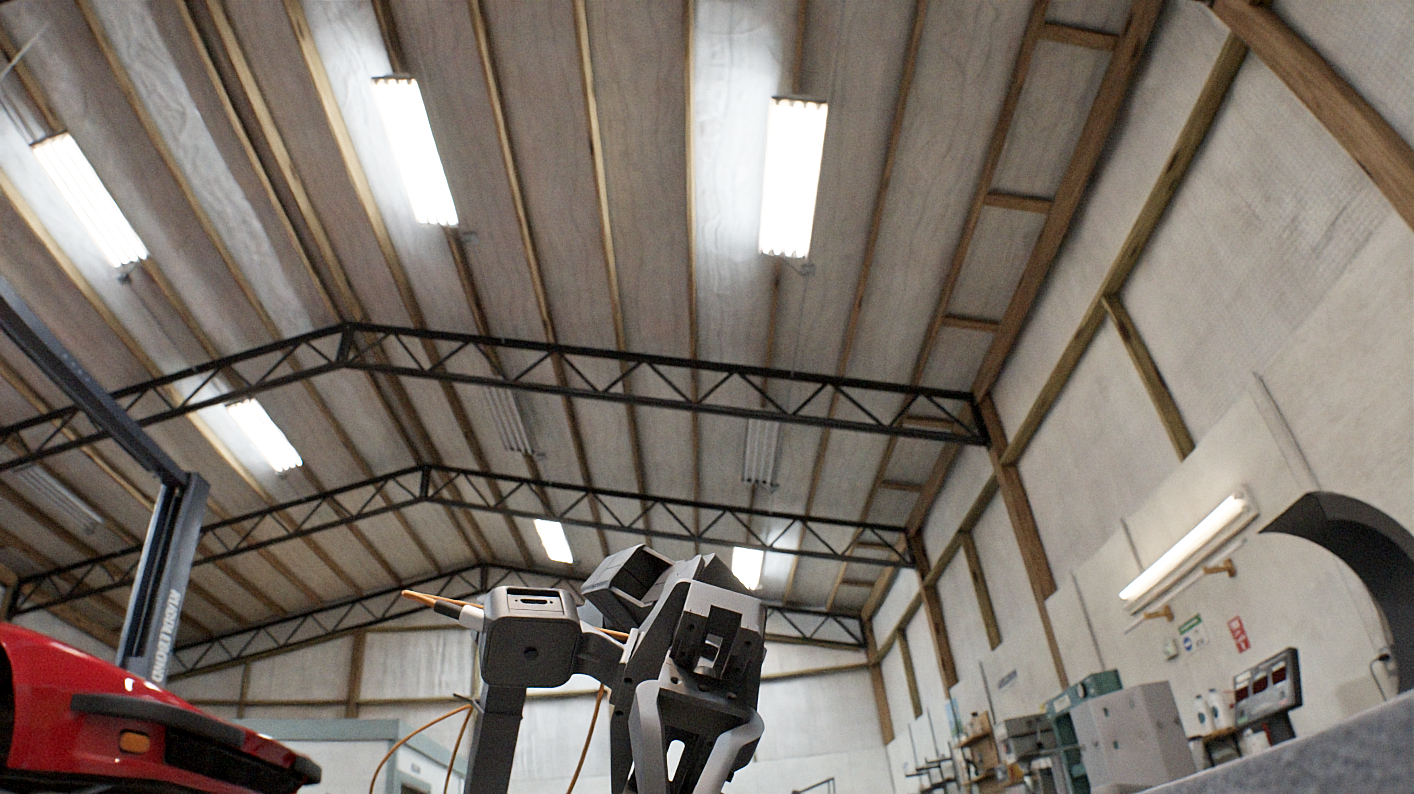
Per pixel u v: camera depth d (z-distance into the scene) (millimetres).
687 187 4935
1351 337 2421
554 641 372
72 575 8233
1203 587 3387
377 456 8560
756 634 313
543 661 375
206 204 5409
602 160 5003
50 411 6207
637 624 486
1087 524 4731
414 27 4332
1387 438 2278
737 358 6530
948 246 5163
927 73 4134
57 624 8413
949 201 4848
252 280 6125
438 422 8207
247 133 5084
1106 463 4460
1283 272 2876
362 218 5781
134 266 5324
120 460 7103
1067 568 5013
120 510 7687
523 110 4764
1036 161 4471
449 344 6991
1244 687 2519
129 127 4677
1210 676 3320
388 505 8451
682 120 4678
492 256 5940
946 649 7423
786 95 4227
